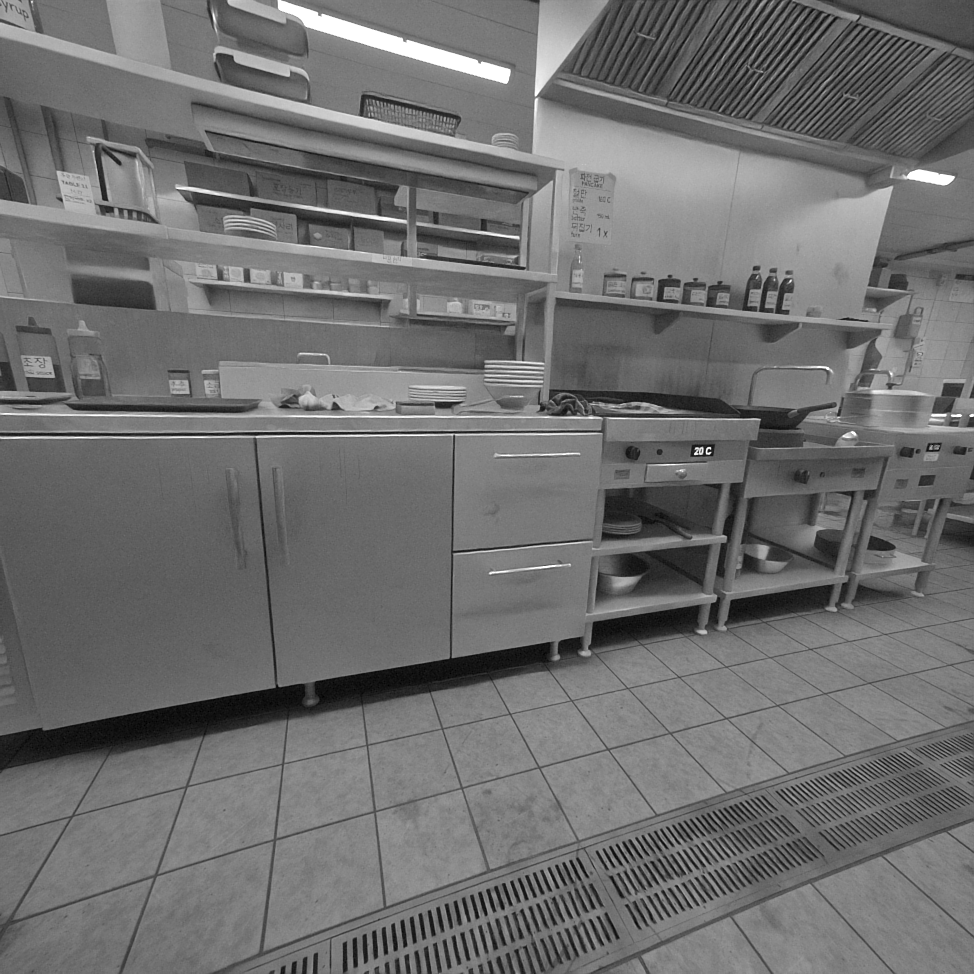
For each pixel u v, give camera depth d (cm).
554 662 166.0
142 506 106.5
